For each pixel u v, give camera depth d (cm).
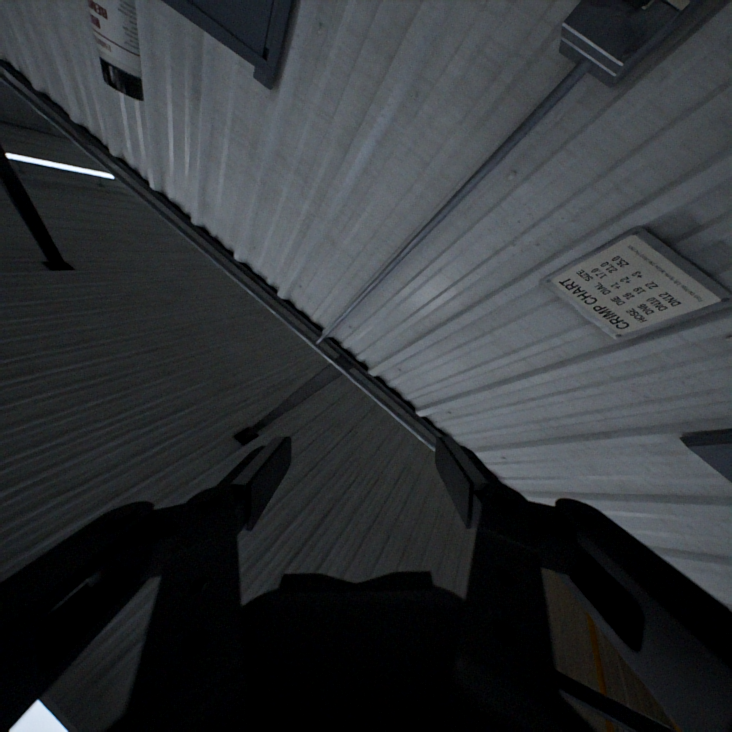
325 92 46.7
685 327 38.1
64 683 123.1
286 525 213.5
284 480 236.0
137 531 5.6
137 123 76.5
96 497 168.8
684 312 36.5
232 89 55.3
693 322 37.6
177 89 63.1
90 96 81.8
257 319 359.5
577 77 29.4
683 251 34.5
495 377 61.4
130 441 197.2
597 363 46.4
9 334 202.5
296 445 265.0
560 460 64.5
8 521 144.7
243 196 71.4
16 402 177.9
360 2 37.8
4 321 205.1
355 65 41.7
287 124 53.6
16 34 81.3
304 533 216.1
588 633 296.5
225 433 235.4
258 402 274.6
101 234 316.6
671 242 34.8
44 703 108.5
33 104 94.3
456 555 275.4
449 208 43.5
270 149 57.7
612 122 31.6
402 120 43.0
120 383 219.8
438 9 33.2
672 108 29.3
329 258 66.9
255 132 58.5
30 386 188.4
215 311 328.8
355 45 40.8
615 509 64.5
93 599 5.2
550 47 31.3
